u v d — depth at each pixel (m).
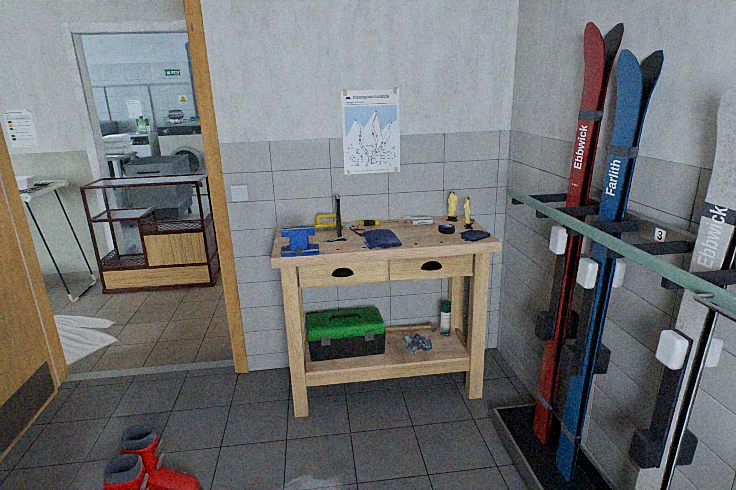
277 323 2.683
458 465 2.023
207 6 2.142
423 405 2.410
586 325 1.661
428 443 2.153
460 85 2.385
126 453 1.763
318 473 2.007
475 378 2.407
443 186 2.543
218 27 2.174
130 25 3.641
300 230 1.975
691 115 1.306
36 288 2.529
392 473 1.993
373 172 2.469
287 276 2.111
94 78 7.620
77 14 3.588
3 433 2.152
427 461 2.050
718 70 1.210
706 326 1.202
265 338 2.704
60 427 2.343
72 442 2.238
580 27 1.798
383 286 2.687
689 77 1.303
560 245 1.766
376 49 2.284
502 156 2.527
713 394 1.295
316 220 2.362
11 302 2.272
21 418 2.285
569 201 1.768
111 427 2.330
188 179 3.801
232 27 2.181
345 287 2.662
